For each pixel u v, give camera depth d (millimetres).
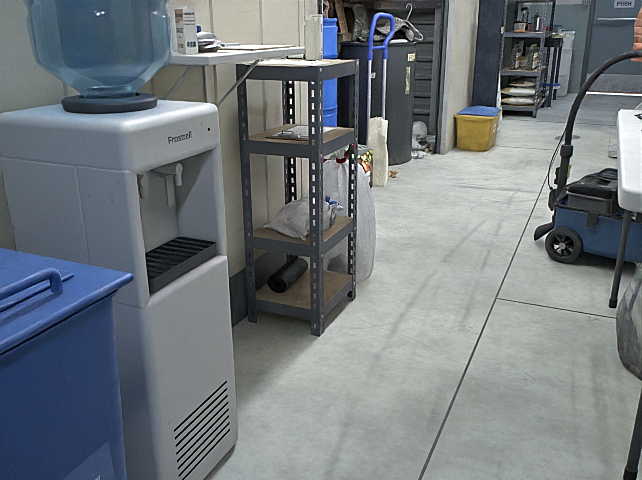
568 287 2561
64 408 776
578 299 2452
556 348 2091
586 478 1502
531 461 1561
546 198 3816
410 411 1762
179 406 1336
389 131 4578
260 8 2128
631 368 1935
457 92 5160
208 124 1295
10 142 1190
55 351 747
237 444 1629
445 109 4920
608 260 2842
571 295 2488
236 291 2226
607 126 6293
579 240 2728
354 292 2455
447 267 2773
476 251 2960
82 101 1180
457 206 3665
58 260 881
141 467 1335
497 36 5282
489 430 1679
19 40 1273
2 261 863
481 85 5456
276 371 1965
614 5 8517
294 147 1986
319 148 1956
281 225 2155
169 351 1276
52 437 765
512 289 2546
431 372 1954
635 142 1657
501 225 3327
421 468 1539
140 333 1208
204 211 1401
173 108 1239
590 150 5173
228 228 2120
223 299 1445
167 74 1717
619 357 2034
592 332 2196
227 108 2015
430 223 3366
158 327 1231
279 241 2123
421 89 5453
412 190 4009
